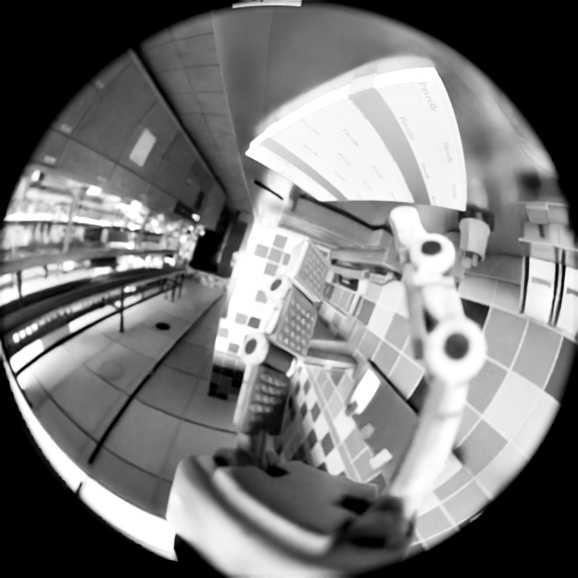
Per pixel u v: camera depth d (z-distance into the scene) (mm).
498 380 149
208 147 1537
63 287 754
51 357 504
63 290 692
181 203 1789
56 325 676
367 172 197
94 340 1170
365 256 574
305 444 743
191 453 788
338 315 938
